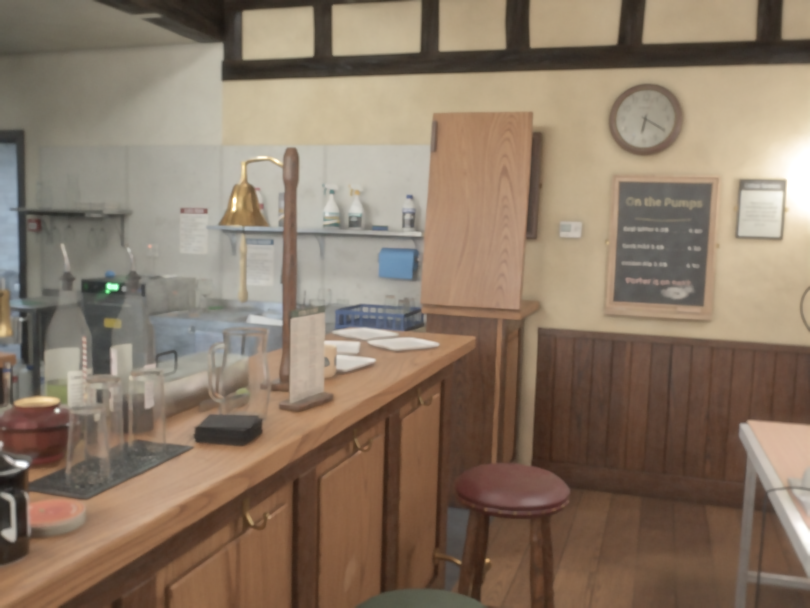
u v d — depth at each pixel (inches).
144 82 204.63
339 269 192.30
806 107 157.86
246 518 59.90
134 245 209.91
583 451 178.18
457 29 178.22
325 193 191.51
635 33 166.19
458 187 159.08
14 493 36.28
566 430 178.97
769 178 161.19
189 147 202.06
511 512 85.26
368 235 189.19
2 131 219.60
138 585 47.93
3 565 36.96
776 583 115.37
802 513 77.86
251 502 61.02
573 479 179.05
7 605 33.77
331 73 187.76
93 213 202.90
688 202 166.25
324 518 75.60
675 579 133.38
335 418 67.96
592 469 177.51
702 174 165.11
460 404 162.24
